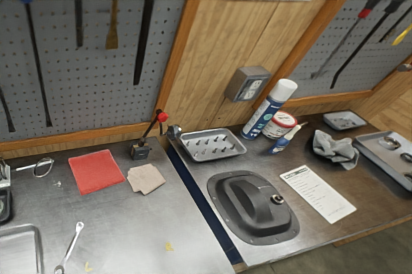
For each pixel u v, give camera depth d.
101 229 0.642
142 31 0.482
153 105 0.732
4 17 0.438
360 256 1.545
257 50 0.677
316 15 0.620
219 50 0.646
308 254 1.542
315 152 0.865
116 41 0.487
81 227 0.633
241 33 0.617
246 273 1.449
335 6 0.577
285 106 0.893
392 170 0.803
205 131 0.879
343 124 0.984
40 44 0.496
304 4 0.588
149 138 0.884
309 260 1.516
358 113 1.160
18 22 0.451
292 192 0.750
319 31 0.633
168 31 0.544
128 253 0.603
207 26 0.578
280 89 0.731
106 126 0.756
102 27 0.500
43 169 0.767
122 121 0.756
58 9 0.450
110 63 0.576
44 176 0.749
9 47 0.485
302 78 0.798
